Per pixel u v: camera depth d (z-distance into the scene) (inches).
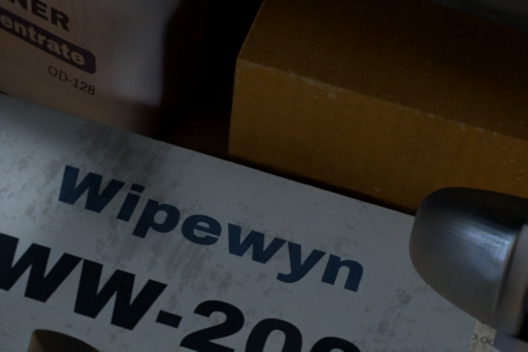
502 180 25.72
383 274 24.62
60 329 23.35
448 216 9.95
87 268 24.18
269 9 26.39
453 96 25.34
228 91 37.72
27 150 25.74
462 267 9.73
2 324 23.32
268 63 25.49
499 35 26.45
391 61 25.78
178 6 33.53
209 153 36.28
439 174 26.14
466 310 9.79
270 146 27.07
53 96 35.47
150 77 34.23
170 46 34.30
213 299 23.99
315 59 25.65
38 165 25.54
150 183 25.49
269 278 24.36
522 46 26.32
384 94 25.23
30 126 26.12
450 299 9.93
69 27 33.09
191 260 24.47
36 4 33.17
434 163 25.95
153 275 24.20
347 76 25.44
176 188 25.46
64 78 34.68
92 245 24.50
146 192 25.35
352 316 24.00
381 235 25.17
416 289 24.47
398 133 25.63
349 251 24.88
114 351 23.17
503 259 9.43
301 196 25.59
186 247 24.64
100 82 34.08
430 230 10.10
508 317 9.45
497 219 9.57
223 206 25.29
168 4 32.96
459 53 26.06
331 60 25.67
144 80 34.11
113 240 24.61
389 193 27.02
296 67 25.48
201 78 37.15
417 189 26.67
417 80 25.53
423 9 26.74
